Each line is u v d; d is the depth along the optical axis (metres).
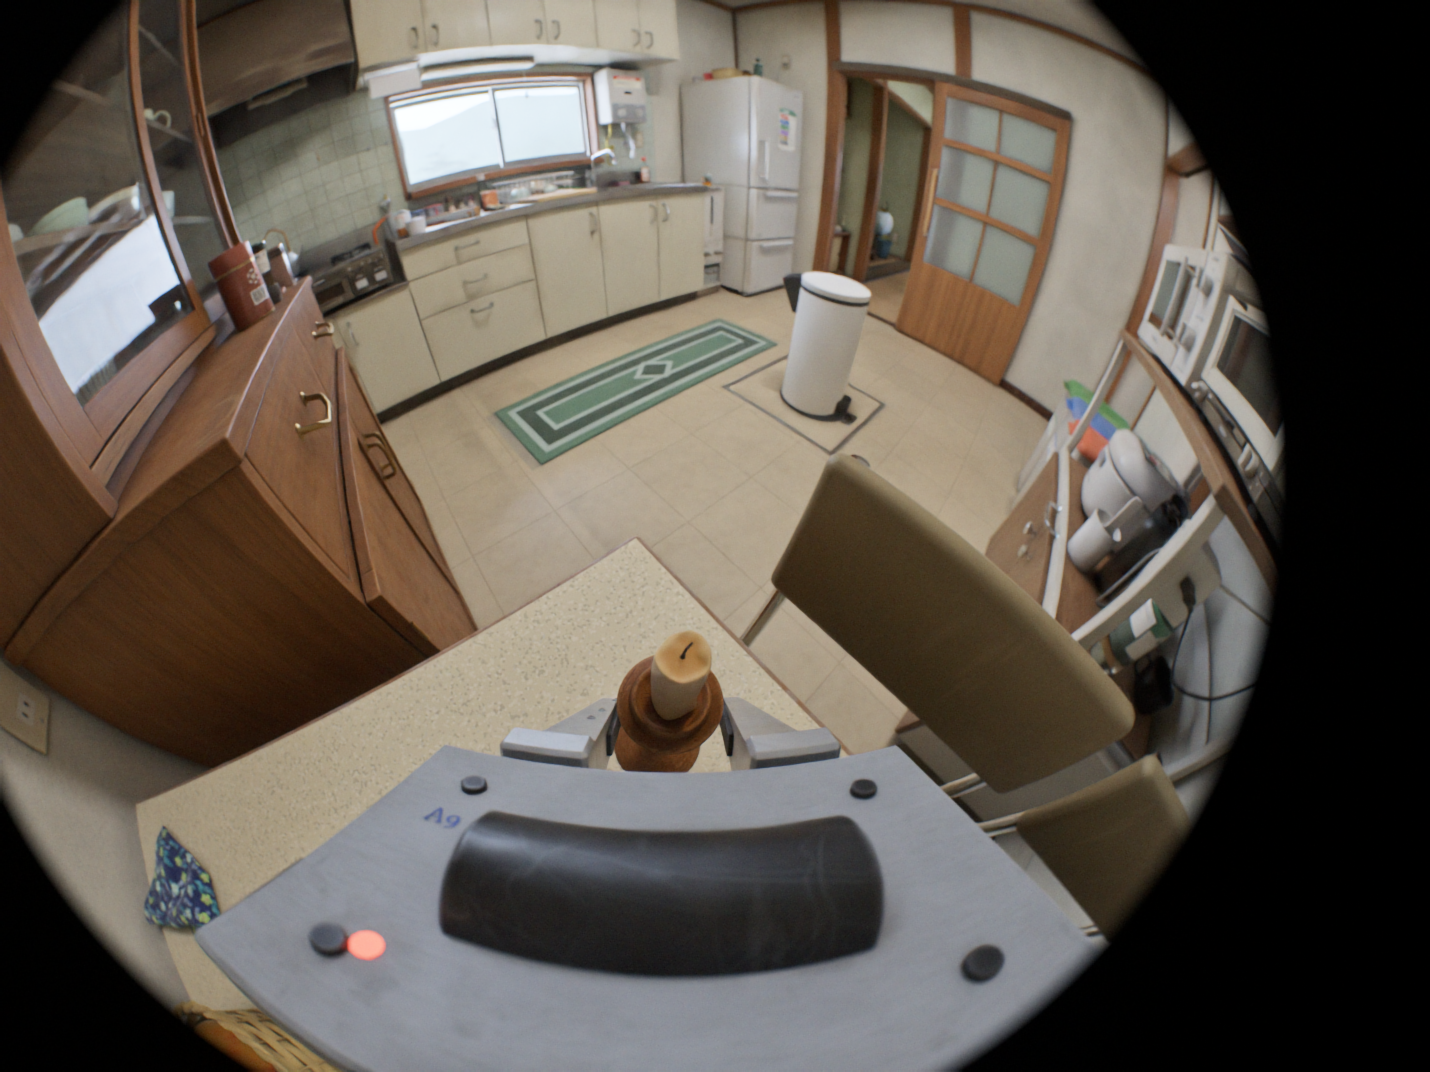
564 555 1.228
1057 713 0.123
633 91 1.738
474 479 1.511
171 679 0.205
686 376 1.903
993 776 0.171
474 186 1.824
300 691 0.333
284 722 0.338
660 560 0.334
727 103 1.775
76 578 0.104
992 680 0.178
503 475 1.512
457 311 1.741
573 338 2.333
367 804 0.190
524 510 1.375
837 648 0.909
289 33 0.487
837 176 2.072
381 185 1.518
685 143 2.254
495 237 1.620
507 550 1.257
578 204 1.738
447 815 0.057
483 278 1.676
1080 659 0.114
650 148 2.224
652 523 1.289
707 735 0.120
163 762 0.205
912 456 1.394
